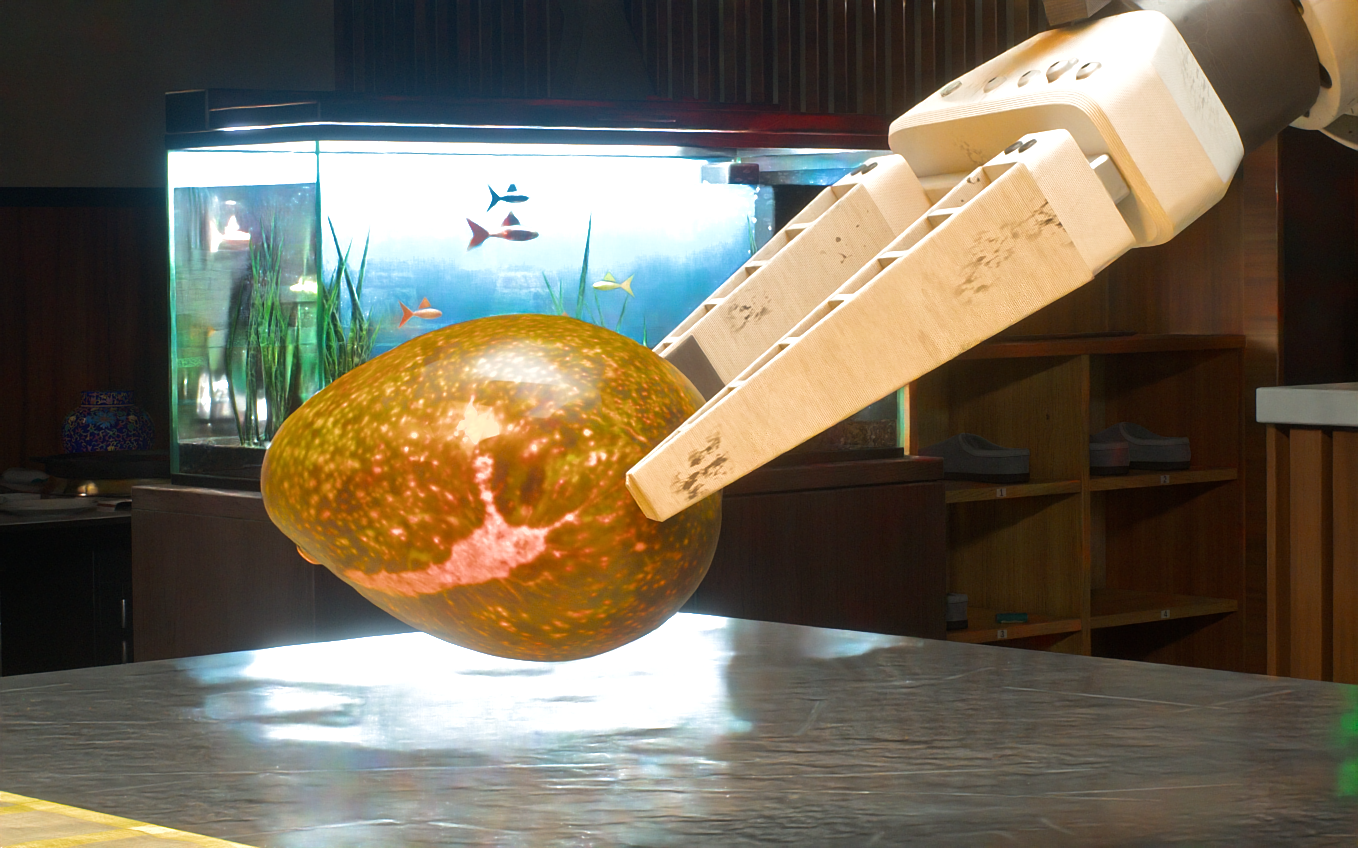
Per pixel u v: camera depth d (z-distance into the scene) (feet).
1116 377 18.070
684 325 2.540
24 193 22.225
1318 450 9.264
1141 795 2.978
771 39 20.278
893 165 2.543
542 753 3.271
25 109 22.240
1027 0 18.559
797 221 2.591
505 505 2.236
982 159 2.462
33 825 2.865
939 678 3.810
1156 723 3.428
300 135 13.305
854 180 2.562
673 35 20.849
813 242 2.525
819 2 19.861
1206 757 3.195
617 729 3.431
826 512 14.937
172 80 22.994
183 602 13.830
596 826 2.850
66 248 22.480
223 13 23.253
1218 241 17.706
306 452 2.279
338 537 2.279
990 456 16.491
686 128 14.493
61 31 22.404
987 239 2.226
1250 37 2.396
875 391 2.231
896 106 19.375
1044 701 3.605
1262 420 9.353
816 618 14.915
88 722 3.525
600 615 2.268
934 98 2.564
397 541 2.259
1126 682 3.755
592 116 14.135
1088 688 3.708
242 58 23.368
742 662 3.980
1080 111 2.247
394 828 2.851
